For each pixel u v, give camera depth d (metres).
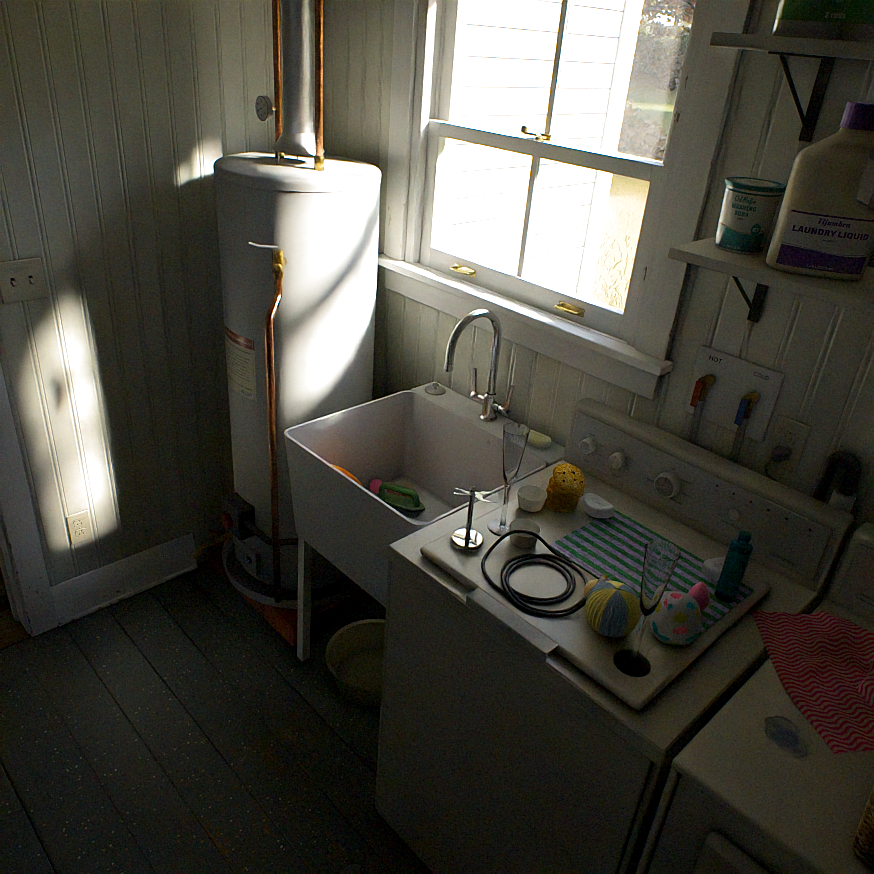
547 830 1.486
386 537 1.858
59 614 2.565
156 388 2.495
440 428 2.329
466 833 1.717
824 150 1.260
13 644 2.487
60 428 2.321
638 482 1.834
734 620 1.457
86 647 2.501
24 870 1.852
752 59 1.492
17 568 2.387
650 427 1.827
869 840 1.032
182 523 2.790
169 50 2.106
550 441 2.112
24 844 1.908
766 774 1.174
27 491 2.309
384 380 2.676
